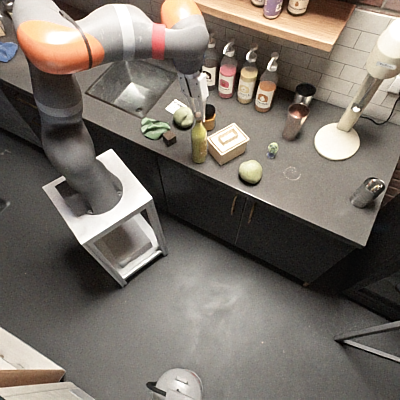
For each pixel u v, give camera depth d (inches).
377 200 56.35
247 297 83.66
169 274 86.86
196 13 38.11
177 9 37.71
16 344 75.97
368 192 51.69
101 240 85.65
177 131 64.65
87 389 75.50
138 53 37.47
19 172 103.40
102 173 53.14
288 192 57.48
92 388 75.54
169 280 86.11
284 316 81.44
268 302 83.02
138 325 81.17
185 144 63.08
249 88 63.81
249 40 64.58
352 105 56.30
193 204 76.52
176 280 86.07
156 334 80.11
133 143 64.40
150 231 86.51
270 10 49.62
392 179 75.87
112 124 65.80
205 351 78.16
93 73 72.60
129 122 65.98
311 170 59.53
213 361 77.18
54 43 31.82
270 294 83.92
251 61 59.51
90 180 50.81
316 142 61.45
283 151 61.70
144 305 83.32
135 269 82.17
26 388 54.74
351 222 54.54
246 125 64.94
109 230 58.79
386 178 58.33
